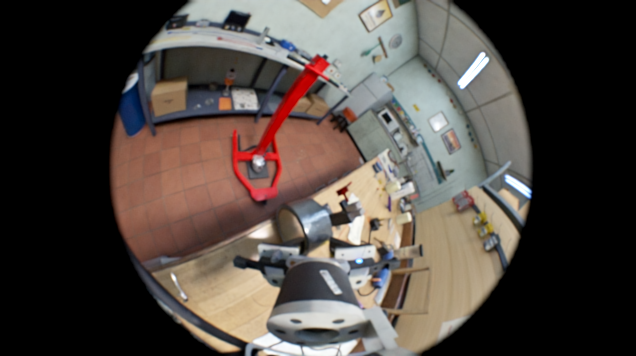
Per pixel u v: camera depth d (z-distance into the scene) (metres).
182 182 0.515
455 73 0.865
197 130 0.716
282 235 0.195
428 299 0.123
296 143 1.534
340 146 2.307
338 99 2.548
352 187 0.438
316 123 2.093
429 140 2.049
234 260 0.081
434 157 2.042
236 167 0.821
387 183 0.748
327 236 0.169
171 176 0.452
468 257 0.151
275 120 0.666
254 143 1.117
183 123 0.612
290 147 1.433
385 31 0.941
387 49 1.356
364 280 0.072
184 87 0.401
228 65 0.761
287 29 0.705
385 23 0.781
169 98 0.333
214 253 0.110
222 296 0.074
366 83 2.125
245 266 0.083
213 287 0.075
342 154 2.211
